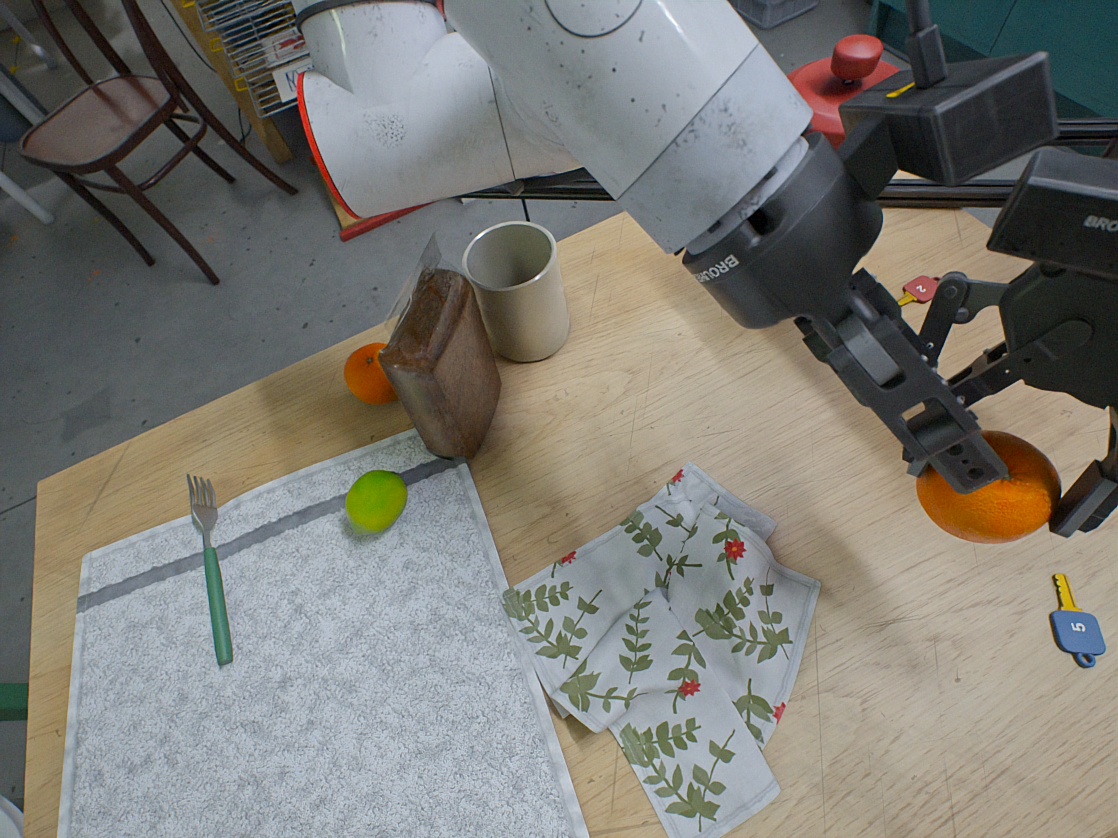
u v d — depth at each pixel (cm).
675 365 52.4
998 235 18.9
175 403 159.9
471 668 41.6
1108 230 17.2
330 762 39.9
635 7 18.6
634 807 36.3
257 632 45.4
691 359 52.4
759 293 23.2
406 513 48.6
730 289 23.9
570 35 19.2
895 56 187.3
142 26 140.2
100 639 47.2
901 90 21.3
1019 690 36.2
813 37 199.4
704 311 54.9
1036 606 38.4
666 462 47.7
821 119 38.1
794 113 20.4
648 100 19.7
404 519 48.4
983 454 23.5
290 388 58.1
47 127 155.4
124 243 201.5
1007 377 25.3
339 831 37.8
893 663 38.0
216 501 52.7
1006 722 35.5
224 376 162.2
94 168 143.3
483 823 36.7
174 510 52.9
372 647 43.4
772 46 200.5
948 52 172.2
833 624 39.7
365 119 28.4
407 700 41.2
